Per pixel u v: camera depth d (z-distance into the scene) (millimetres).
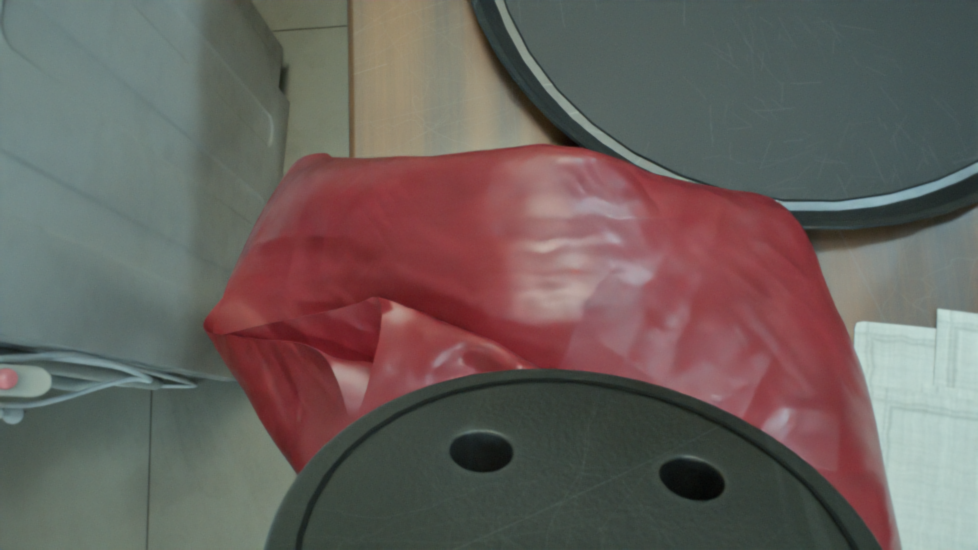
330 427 362
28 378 855
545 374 105
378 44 443
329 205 389
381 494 85
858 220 390
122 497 1467
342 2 1612
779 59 423
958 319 398
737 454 94
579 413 99
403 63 440
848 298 404
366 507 83
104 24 929
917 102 414
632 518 84
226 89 1284
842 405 349
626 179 338
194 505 1457
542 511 84
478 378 104
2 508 1476
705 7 430
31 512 1471
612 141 421
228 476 1462
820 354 351
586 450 93
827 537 83
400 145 432
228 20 1275
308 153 1561
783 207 371
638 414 99
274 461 1462
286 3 1619
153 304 1067
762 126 417
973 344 395
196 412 1486
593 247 335
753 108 419
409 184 360
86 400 1502
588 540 81
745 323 344
